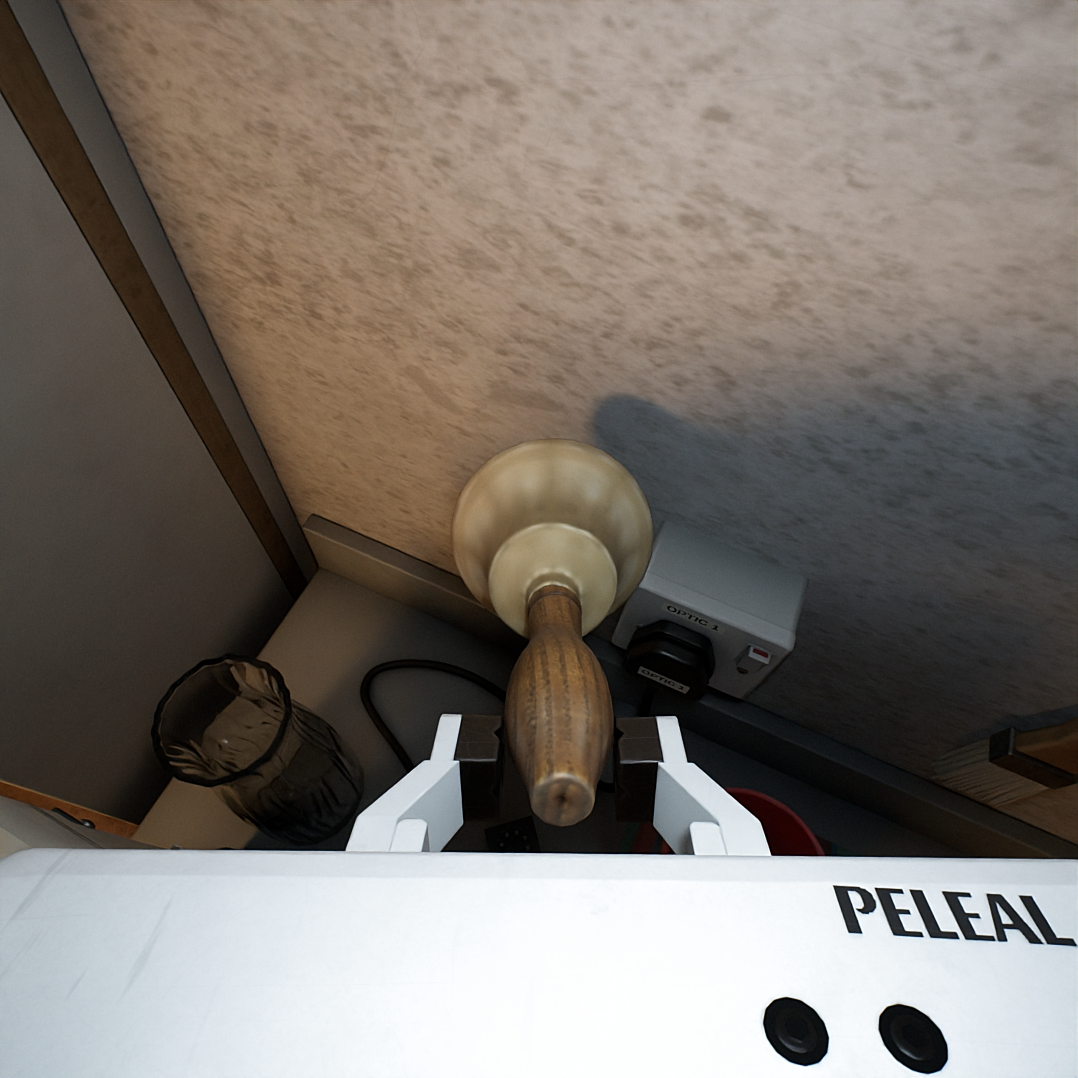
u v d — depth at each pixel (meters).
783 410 0.285
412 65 0.231
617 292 0.271
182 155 0.307
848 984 0.097
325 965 0.099
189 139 0.298
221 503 0.489
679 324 0.271
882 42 0.176
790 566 0.367
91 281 0.327
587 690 0.154
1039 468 0.257
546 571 0.225
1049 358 0.223
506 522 0.247
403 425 0.411
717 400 0.295
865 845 0.544
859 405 0.267
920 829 0.541
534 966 0.099
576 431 0.350
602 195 0.241
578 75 0.212
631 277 0.263
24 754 0.405
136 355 0.369
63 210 0.301
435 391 0.371
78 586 0.394
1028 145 0.180
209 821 0.515
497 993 0.096
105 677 0.446
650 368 0.296
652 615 0.378
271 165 0.291
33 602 0.369
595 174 0.235
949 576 0.324
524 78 0.219
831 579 0.362
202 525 0.478
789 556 0.361
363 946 0.102
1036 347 0.222
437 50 0.223
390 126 0.253
